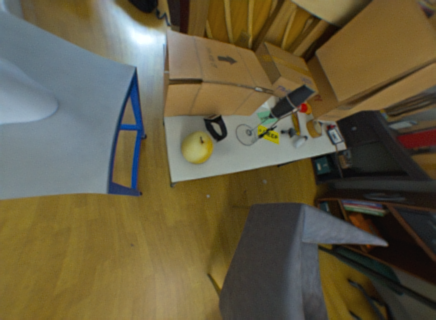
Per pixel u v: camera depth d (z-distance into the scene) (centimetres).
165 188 104.3
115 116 36.1
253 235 72.2
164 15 148.6
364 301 144.8
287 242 49.7
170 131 39.6
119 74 39.4
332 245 151.8
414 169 100.3
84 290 71.9
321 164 160.6
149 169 103.4
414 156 100.8
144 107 112.7
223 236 109.3
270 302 44.1
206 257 99.7
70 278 71.3
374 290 154.6
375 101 55.4
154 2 141.4
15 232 70.2
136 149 83.8
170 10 61.8
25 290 67.8
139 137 86.2
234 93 34.5
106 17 121.0
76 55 36.4
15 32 33.6
